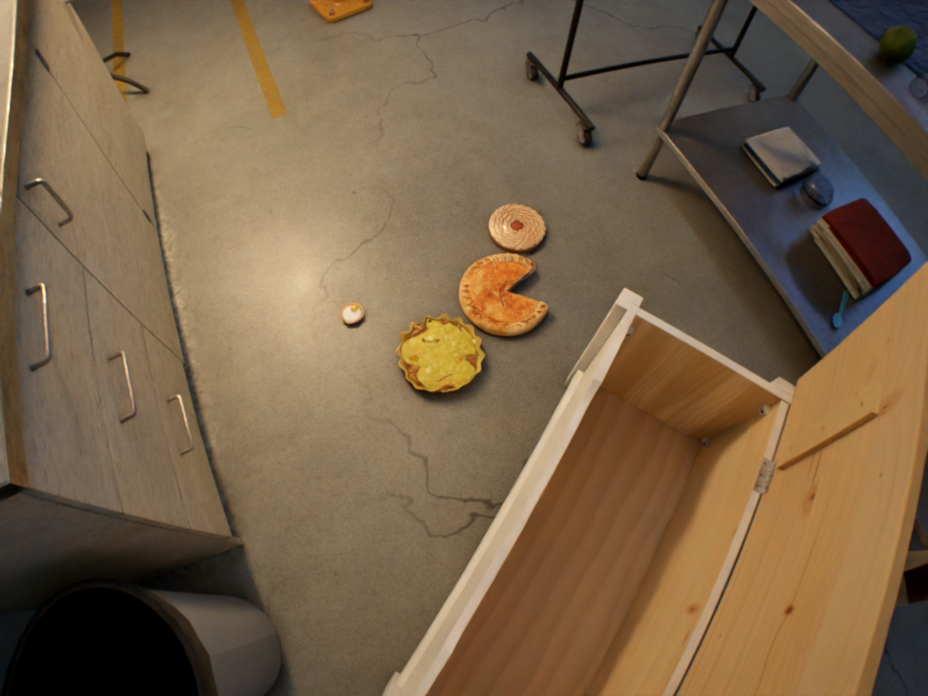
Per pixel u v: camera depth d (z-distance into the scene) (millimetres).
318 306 1532
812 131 1649
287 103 1871
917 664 1162
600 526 1210
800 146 1543
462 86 1940
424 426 1406
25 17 794
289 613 1196
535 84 1967
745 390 1011
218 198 1678
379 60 1989
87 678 774
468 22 2126
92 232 961
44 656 685
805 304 1338
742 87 2078
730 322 1580
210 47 2023
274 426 1384
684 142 1554
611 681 965
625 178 1790
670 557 1087
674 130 1573
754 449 975
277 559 1247
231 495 1303
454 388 1421
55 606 682
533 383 1469
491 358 1493
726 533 895
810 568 580
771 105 1683
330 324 1511
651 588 1084
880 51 843
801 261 1397
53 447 582
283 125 1822
